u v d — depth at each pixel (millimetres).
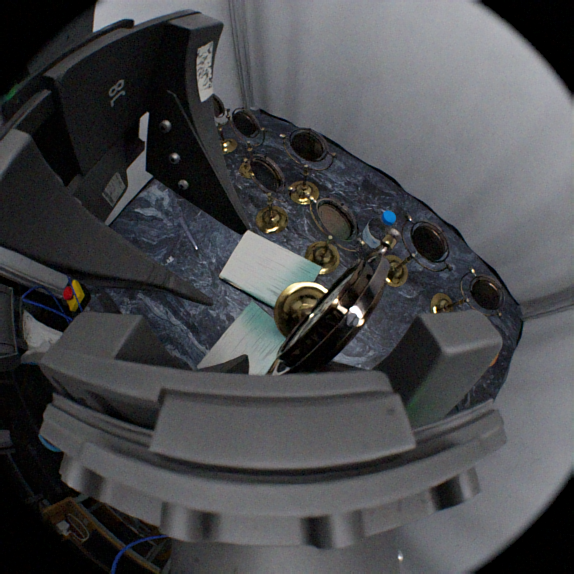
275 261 513
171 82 51
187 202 595
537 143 178
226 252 553
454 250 561
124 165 83
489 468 271
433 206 585
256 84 605
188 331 502
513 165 276
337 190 603
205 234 566
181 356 486
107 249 56
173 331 501
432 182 518
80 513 275
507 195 347
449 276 539
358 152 622
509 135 230
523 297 479
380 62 309
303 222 574
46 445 321
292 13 268
